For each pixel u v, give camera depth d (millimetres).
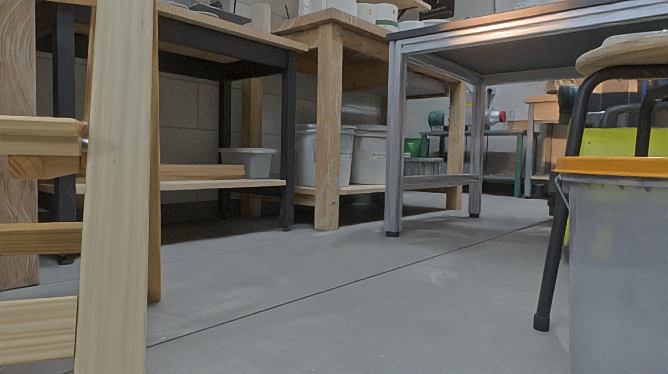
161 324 751
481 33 1412
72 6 1106
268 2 2167
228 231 1680
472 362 637
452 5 4410
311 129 1915
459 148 2554
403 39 1579
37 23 1208
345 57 2283
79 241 752
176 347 664
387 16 2071
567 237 1300
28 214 931
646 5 1136
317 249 1391
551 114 3313
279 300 891
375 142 2155
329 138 1706
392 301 901
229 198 1992
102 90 450
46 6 1155
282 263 1199
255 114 2039
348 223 1955
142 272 412
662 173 331
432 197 3399
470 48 1689
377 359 640
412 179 1705
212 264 1170
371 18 1932
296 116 2350
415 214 2329
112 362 383
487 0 4177
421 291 974
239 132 2079
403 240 1578
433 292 968
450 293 964
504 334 743
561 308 882
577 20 1229
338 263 1213
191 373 586
